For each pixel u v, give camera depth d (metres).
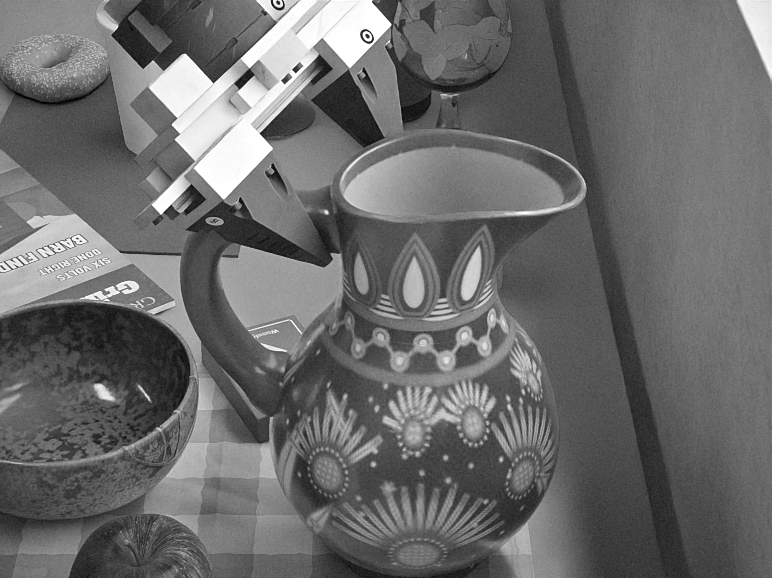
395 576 0.918
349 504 0.868
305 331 0.911
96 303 1.045
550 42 1.513
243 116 0.827
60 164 1.319
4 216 1.246
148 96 0.788
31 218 1.244
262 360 0.908
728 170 0.941
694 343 1.033
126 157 1.330
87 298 1.161
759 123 0.870
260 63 0.817
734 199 0.926
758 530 0.868
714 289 0.976
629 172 1.281
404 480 0.855
